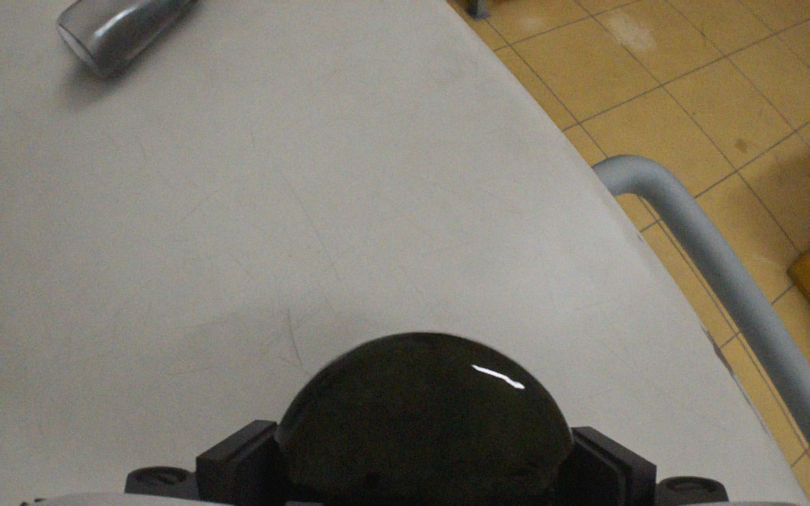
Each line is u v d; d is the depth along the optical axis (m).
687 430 0.135
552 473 0.090
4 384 0.150
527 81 1.285
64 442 0.141
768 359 0.166
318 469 0.092
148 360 0.154
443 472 0.091
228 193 0.180
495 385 0.098
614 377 0.144
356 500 0.090
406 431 0.095
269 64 0.207
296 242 0.170
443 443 0.094
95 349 0.156
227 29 0.220
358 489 0.090
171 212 0.178
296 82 0.201
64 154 0.194
